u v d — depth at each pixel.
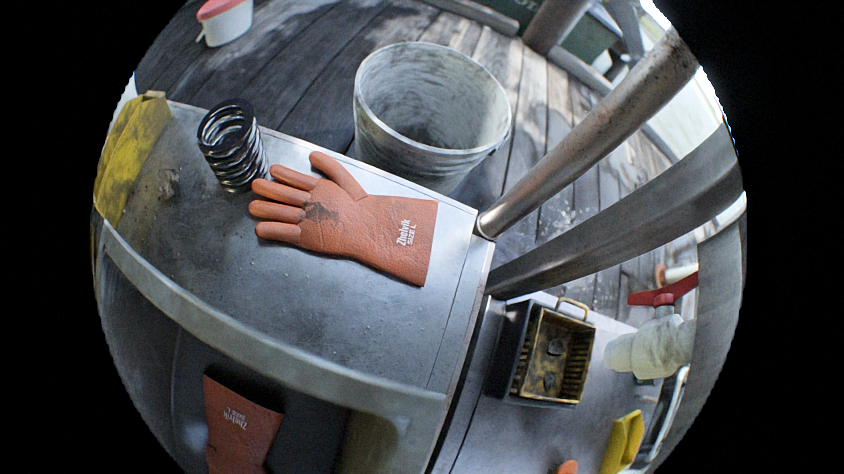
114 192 0.266
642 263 1.026
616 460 0.446
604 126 0.214
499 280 0.540
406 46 0.548
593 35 1.174
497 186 0.927
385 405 0.164
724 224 1.415
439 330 0.412
